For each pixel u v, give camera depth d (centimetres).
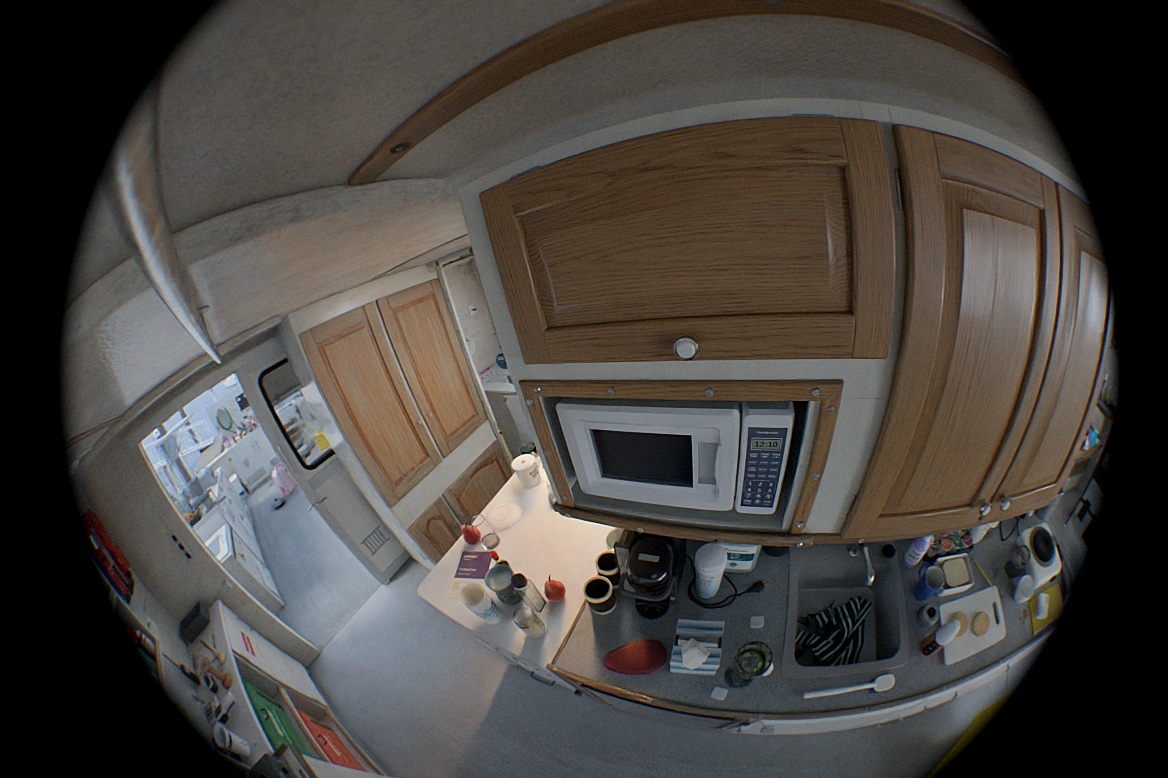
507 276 44.5
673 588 69.5
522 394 57.5
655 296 37.5
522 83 17.1
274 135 9.1
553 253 40.1
